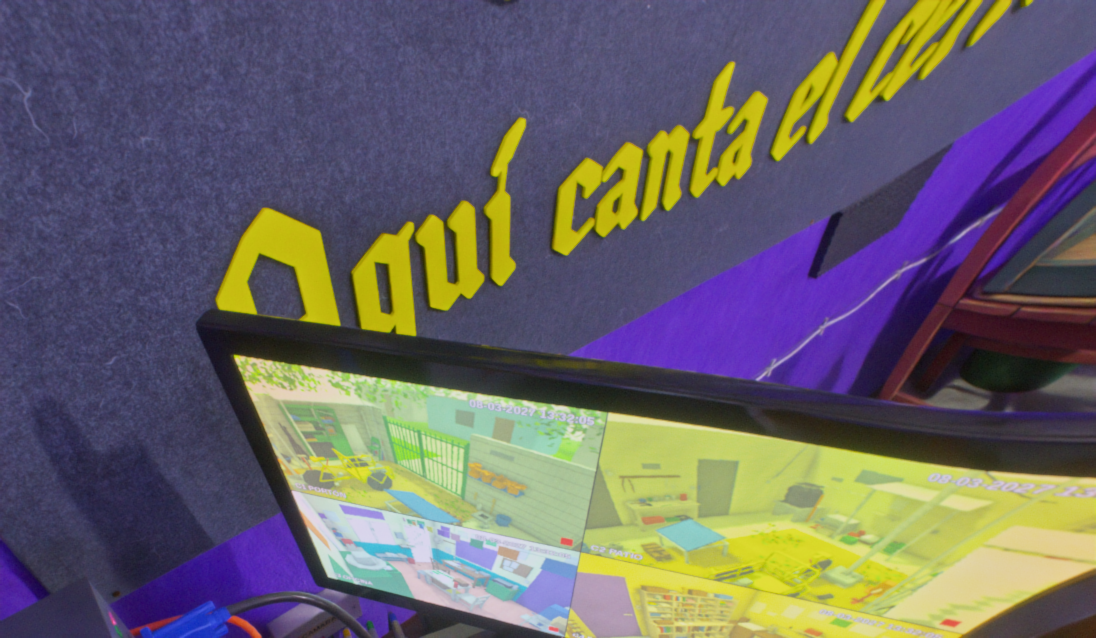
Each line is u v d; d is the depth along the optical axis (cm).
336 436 36.8
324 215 49.4
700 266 86.7
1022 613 29.9
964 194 137.0
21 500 48.1
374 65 44.6
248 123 42.0
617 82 58.8
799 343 132.7
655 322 92.8
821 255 111.3
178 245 44.1
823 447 26.3
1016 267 139.2
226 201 44.3
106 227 40.6
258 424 38.2
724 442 27.9
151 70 37.2
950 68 95.5
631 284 79.4
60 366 44.1
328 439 37.3
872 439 25.0
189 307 47.3
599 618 43.3
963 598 30.4
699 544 33.8
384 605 93.8
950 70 95.9
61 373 44.4
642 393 27.1
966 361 196.6
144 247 42.8
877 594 32.2
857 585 32.2
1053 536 26.3
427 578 47.0
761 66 69.9
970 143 122.0
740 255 91.5
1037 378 186.1
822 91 78.8
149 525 56.8
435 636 56.8
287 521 46.8
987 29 94.9
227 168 43.0
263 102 41.8
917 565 29.7
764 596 35.5
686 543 34.1
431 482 37.2
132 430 50.4
